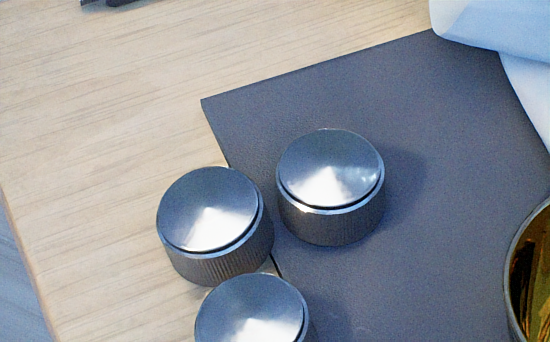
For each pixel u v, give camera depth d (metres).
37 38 0.450
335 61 0.432
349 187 0.381
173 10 0.454
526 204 0.395
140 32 0.449
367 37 0.443
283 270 0.385
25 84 0.438
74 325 0.382
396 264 0.384
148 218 0.403
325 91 0.425
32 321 1.477
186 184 0.387
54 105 0.432
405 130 0.414
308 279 0.383
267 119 0.419
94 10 0.456
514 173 0.402
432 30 0.438
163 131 0.423
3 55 0.446
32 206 0.408
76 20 0.454
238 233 0.375
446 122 0.415
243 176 0.385
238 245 0.375
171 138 0.421
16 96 0.435
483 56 0.430
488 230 0.390
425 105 0.419
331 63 0.432
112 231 0.401
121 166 0.416
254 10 0.453
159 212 0.384
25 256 0.400
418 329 0.371
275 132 0.416
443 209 0.395
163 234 0.379
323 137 0.392
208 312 0.362
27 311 1.485
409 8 0.450
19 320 1.479
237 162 0.409
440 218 0.393
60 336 0.381
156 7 0.456
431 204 0.396
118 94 0.433
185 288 0.388
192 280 0.386
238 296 0.363
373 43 0.441
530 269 0.340
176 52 0.443
